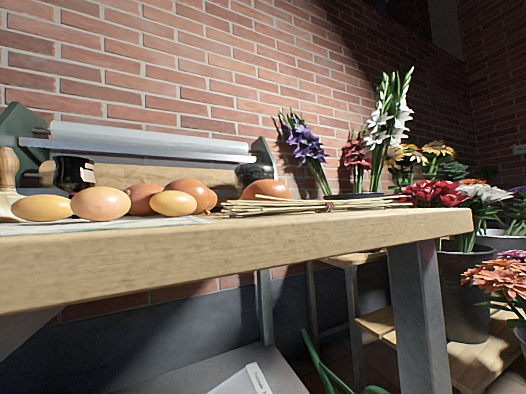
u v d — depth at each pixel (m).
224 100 0.761
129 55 0.638
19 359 0.483
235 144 0.612
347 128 1.038
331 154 0.976
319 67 0.989
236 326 0.711
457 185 0.401
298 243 0.123
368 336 0.902
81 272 0.079
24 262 0.072
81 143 0.439
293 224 0.122
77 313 0.537
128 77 0.632
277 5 0.907
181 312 0.640
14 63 0.524
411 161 0.755
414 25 2.074
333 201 0.230
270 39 0.875
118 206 0.165
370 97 1.140
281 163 0.850
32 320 0.229
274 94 0.865
